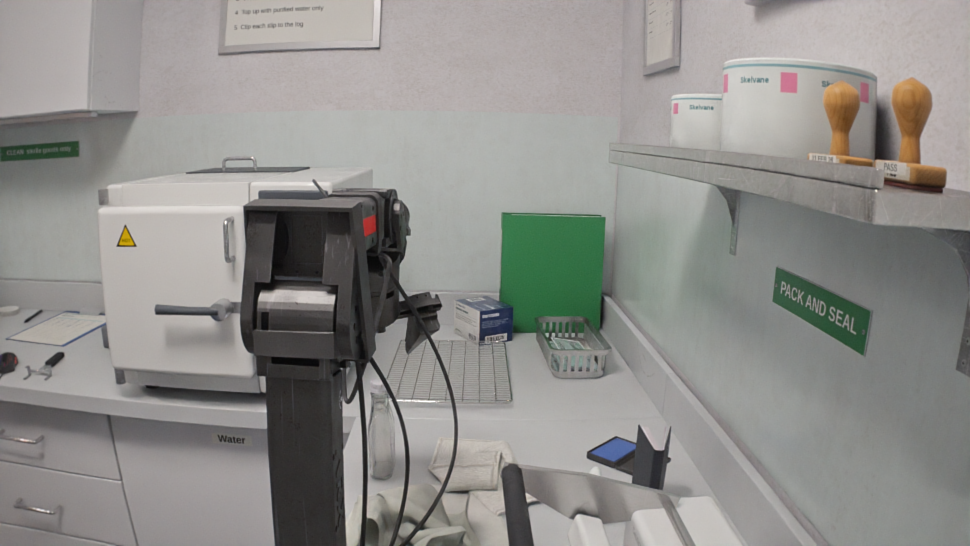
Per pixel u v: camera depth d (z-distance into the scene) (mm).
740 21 951
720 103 711
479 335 1667
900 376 555
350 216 472
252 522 1319
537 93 1771
